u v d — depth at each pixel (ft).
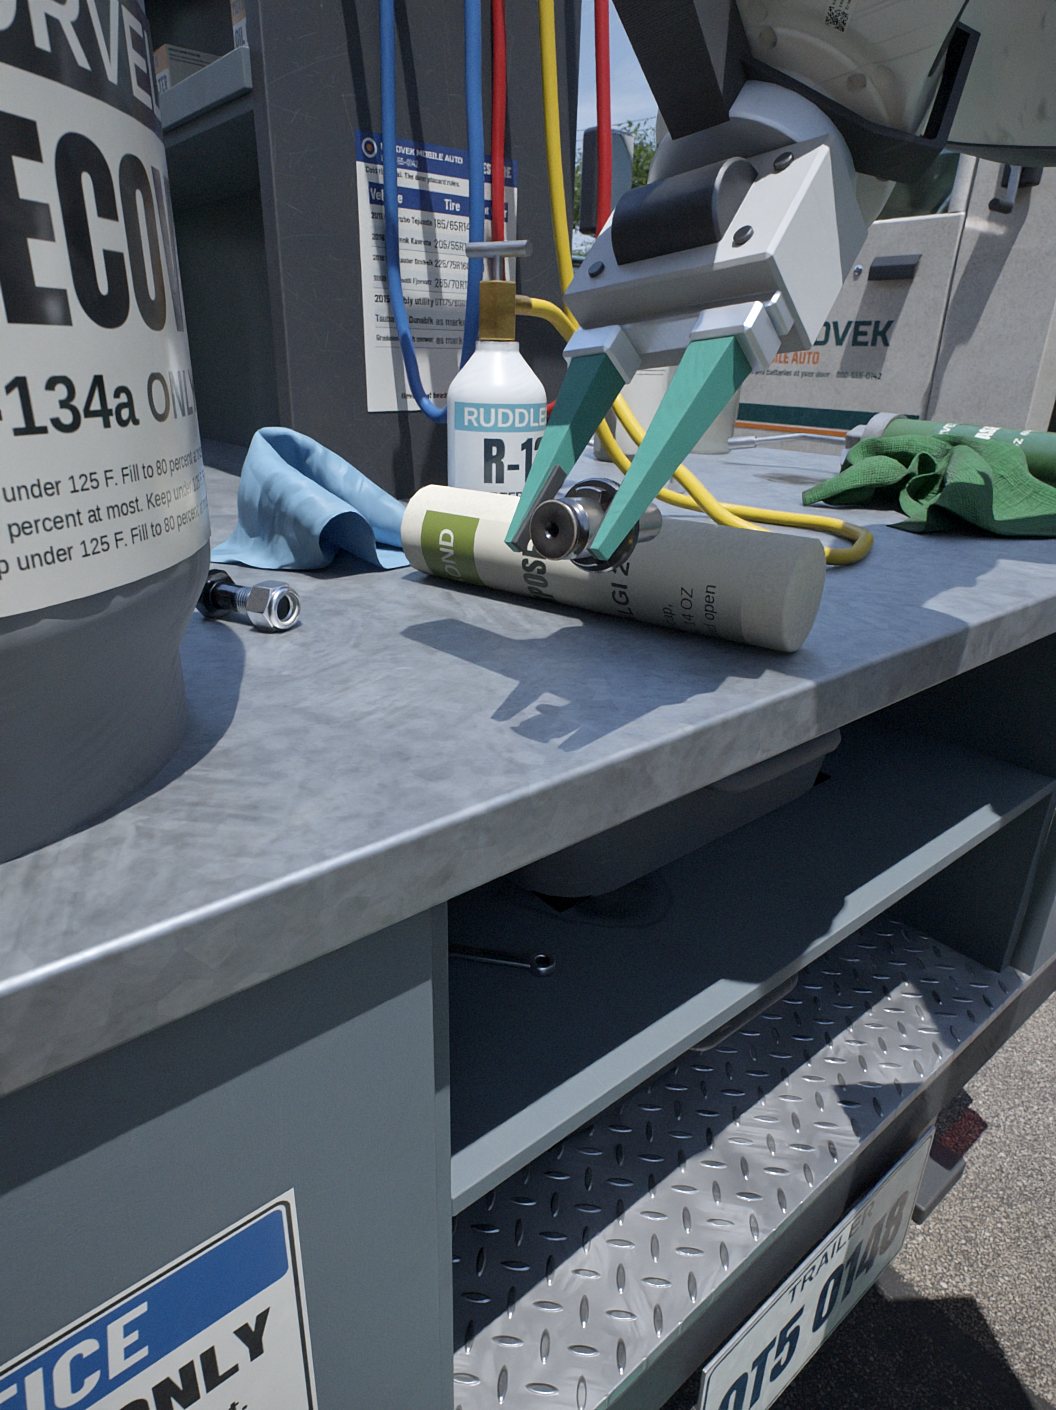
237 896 0.710
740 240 0.830
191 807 0.842
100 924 0.671
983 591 1.689
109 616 0.735
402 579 1.681
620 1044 1.470
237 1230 0.863
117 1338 0.808
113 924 0.671
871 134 0.877
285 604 1.363
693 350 0.860
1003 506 2.432
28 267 0.614
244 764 0.930
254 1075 0.817
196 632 1.348
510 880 1.893
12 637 0.661
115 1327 0.802
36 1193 0.709
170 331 0.792
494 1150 1.271
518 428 1.779
